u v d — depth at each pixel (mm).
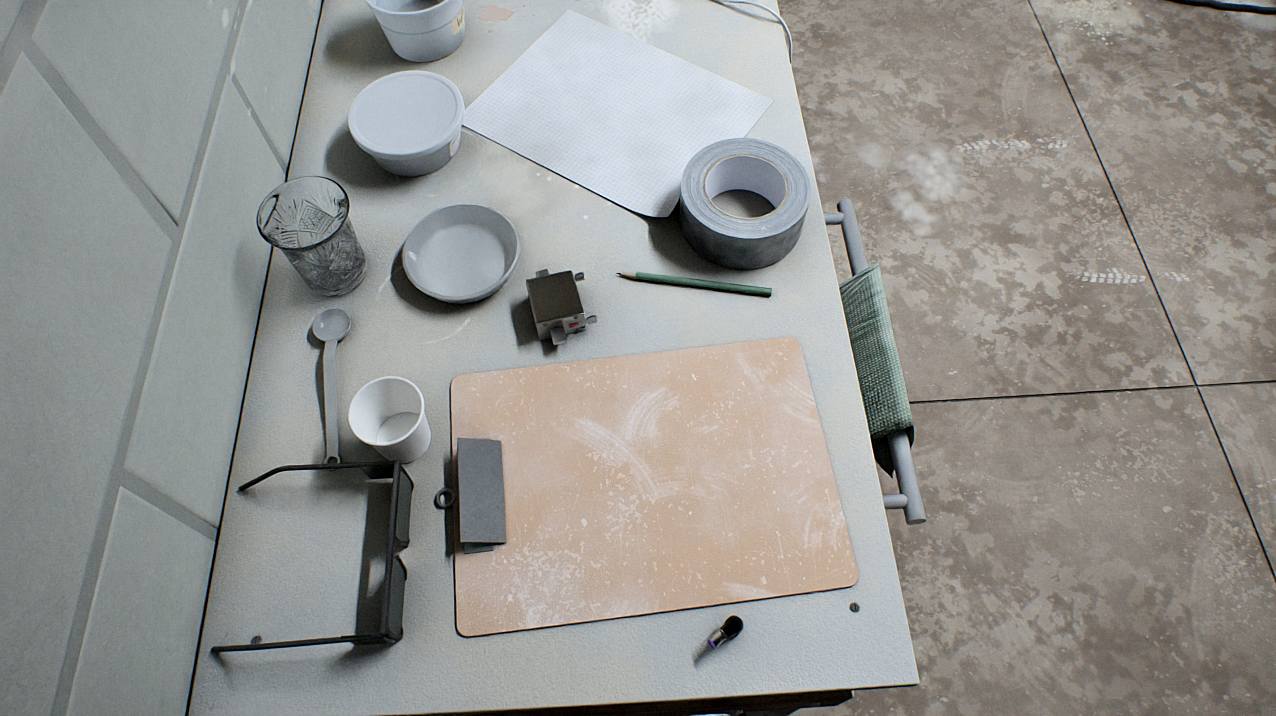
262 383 740
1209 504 1553
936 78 2112
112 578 536
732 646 625
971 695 1397
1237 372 1690
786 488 683
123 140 574
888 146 2001
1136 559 1505
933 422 1646
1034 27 2205
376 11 877
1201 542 1518
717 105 897
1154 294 1785
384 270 798
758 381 731
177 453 625
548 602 640
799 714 1388
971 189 1933
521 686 613
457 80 923
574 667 620
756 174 814
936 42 2178
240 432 717
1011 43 2174
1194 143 1998
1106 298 1782
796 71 2129
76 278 516
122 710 536
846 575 647
